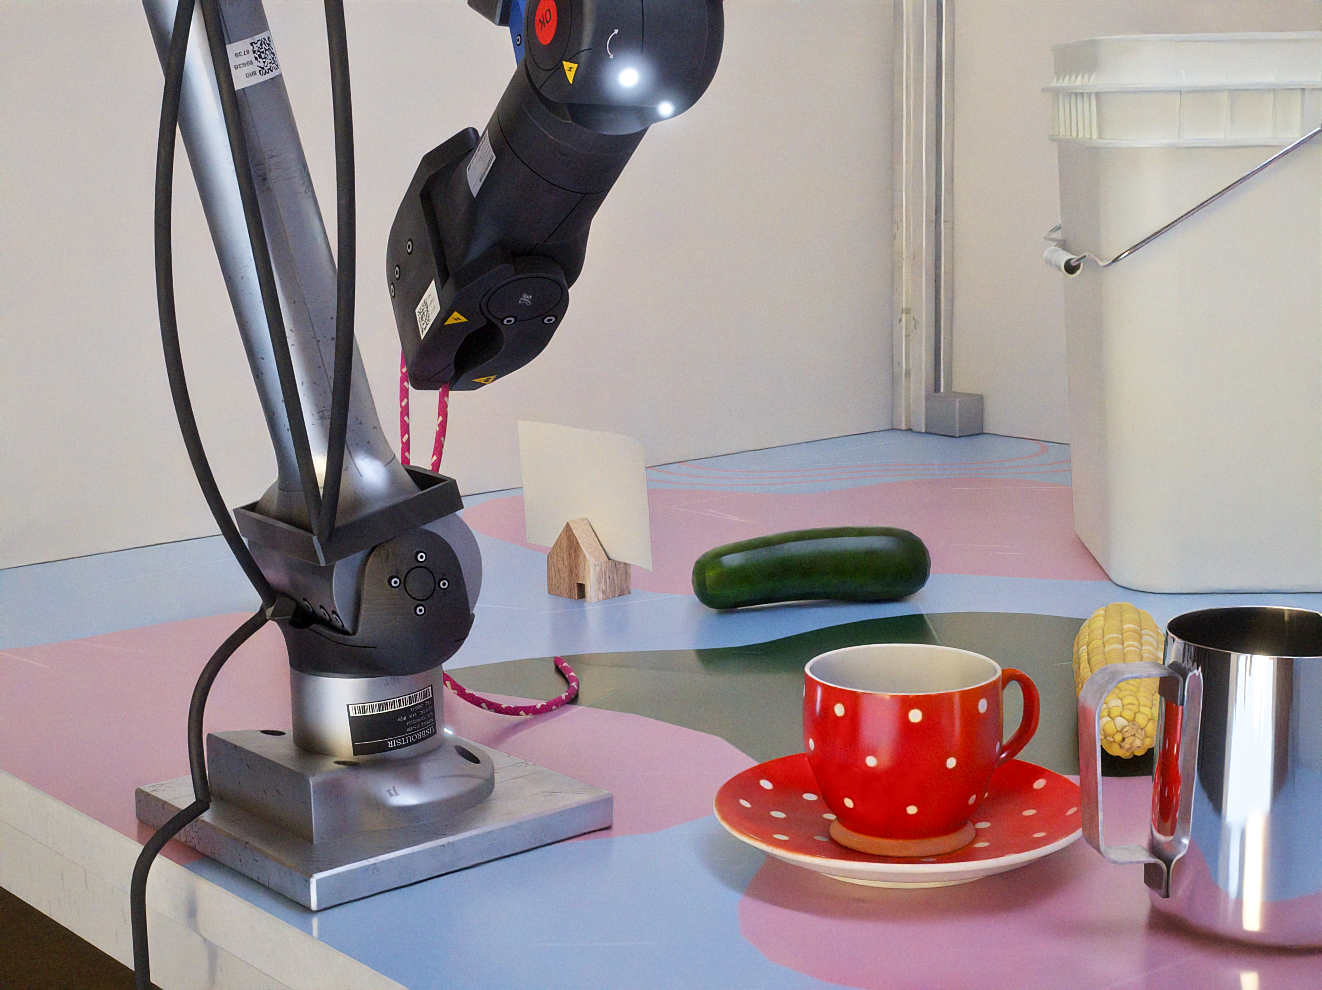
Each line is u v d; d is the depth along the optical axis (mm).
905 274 1987
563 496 1371
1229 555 1330
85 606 1360
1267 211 1281
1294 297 1292
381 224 1635
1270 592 1338
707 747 1042
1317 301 1292
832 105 1922
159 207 803
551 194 986
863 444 1936
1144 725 981
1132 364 1315
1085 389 1424
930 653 915
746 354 1892
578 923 822
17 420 1468
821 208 1929
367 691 896
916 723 843
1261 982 757
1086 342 1407
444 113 1659
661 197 1808
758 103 1865
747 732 1065
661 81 929
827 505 1651
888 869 815
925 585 1377
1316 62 1260
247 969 880
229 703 1133
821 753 865
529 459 1387
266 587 898
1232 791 776
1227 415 1310
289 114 860
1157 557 1334
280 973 837
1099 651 1047
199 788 882
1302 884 773
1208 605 1310
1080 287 1418
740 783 922
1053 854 887
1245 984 755
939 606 1320
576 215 1004
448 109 1661
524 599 1358
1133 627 1074
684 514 1626
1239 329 1298
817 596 1324
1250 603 1313
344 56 709
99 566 1478
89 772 1020
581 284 1765
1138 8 1798
